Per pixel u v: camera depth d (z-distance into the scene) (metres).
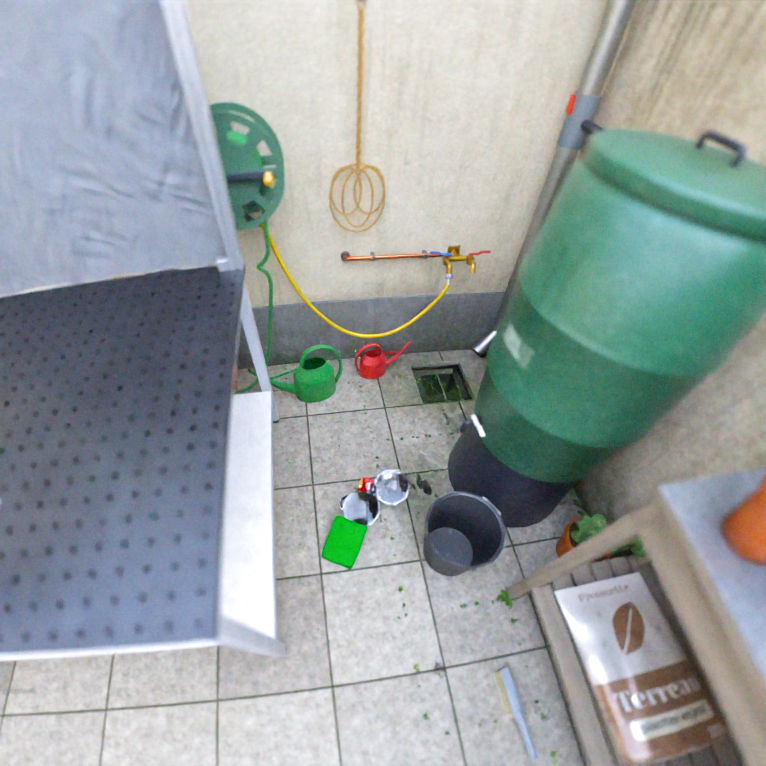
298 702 1.135
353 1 0.836
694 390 0.962
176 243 1.030
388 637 1.251
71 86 0.679
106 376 0.843
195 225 1.003
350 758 1.050
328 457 1.656
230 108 0.970
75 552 0.599
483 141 1.180
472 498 1.282
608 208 0.583
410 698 1.145
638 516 0.689
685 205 0.501
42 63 0.634
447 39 0.927
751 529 0.503
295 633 1.253
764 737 0.455
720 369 0.878
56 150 0.777
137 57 0.666
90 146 0.782
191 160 0.860
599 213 0.601
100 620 0.540
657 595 1.114
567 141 1.125
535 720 1.104
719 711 0.934
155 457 0.709
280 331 1.792
